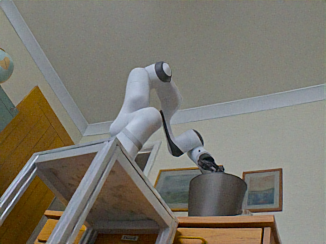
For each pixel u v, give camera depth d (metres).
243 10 2.145
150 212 0.986
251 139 2.232
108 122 3.270
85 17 2.677
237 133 2.360
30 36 3.008
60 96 3.251
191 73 2.593
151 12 2.427
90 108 3.269
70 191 1.170
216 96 2.622
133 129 1.241
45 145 2.766
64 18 2.763
